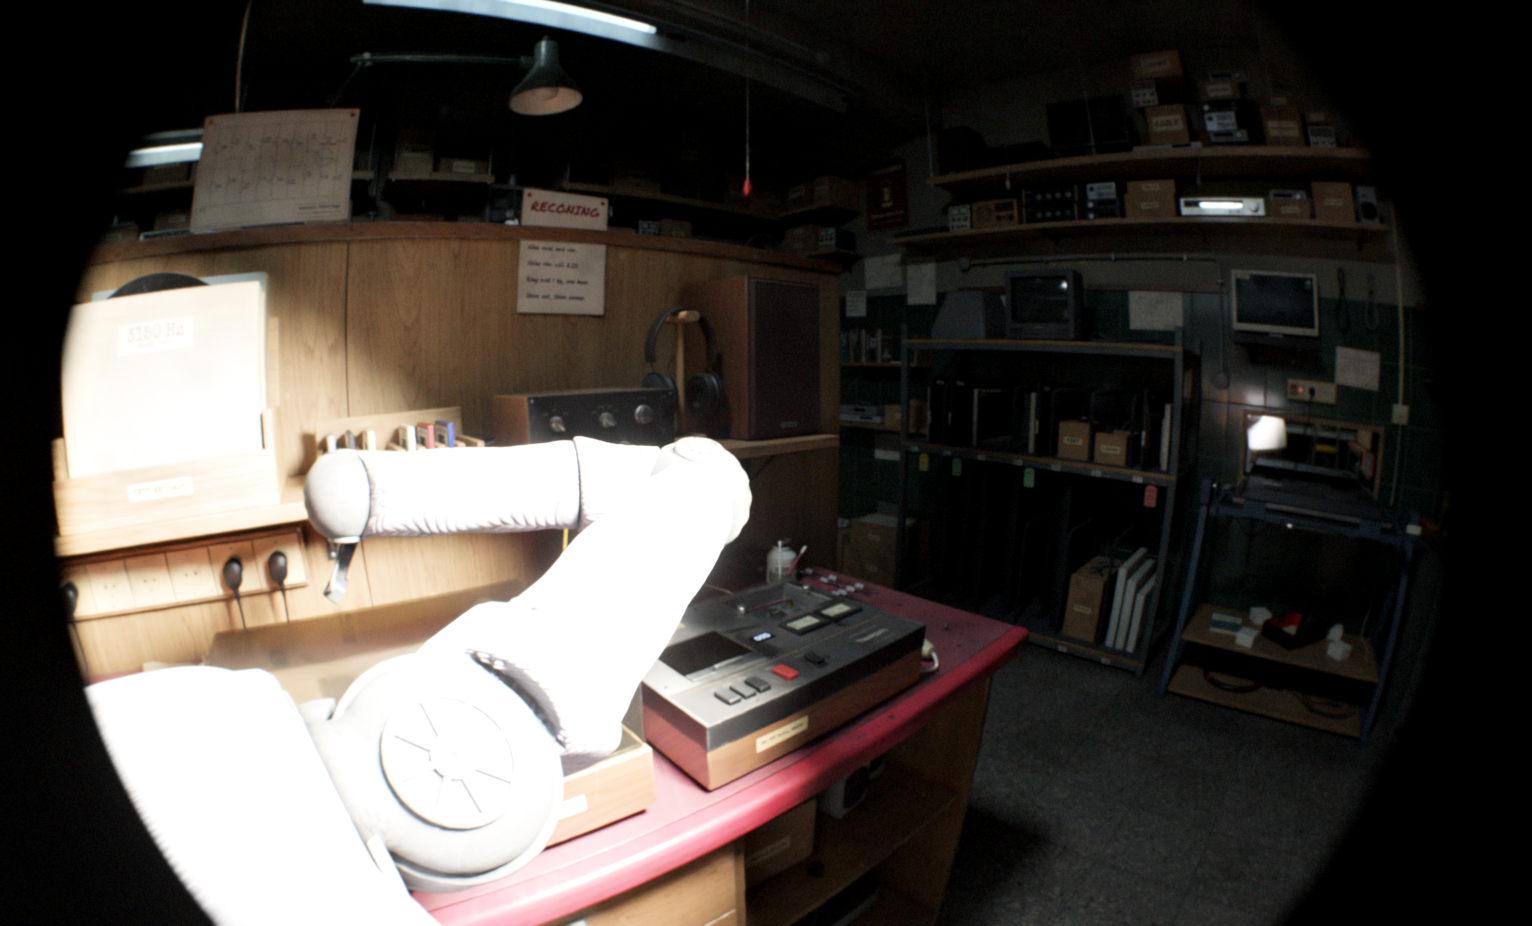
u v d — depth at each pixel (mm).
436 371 958
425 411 881
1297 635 1657
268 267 723
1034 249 2955
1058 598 2633
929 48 2590
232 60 1665
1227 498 2316
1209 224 2026
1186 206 2055
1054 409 2606
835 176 3933
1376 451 1661
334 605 872
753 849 830
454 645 248
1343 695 1576
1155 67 1927
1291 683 1801
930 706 761
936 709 772
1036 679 2331
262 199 686
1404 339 1479
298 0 1464
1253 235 1998
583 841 494
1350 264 1636
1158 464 2337
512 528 454
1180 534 2491
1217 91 1730
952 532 3165
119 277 533
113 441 448
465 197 2942
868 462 4075
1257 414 2144
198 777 105
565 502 453
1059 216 2559
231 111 1909
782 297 1141
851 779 1002
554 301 1082
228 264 673
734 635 774
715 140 3993
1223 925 865
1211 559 2401
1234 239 2088
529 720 239
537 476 445
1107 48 2194
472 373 1003
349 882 93
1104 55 2274
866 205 3775
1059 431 2531
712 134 3968
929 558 3657
